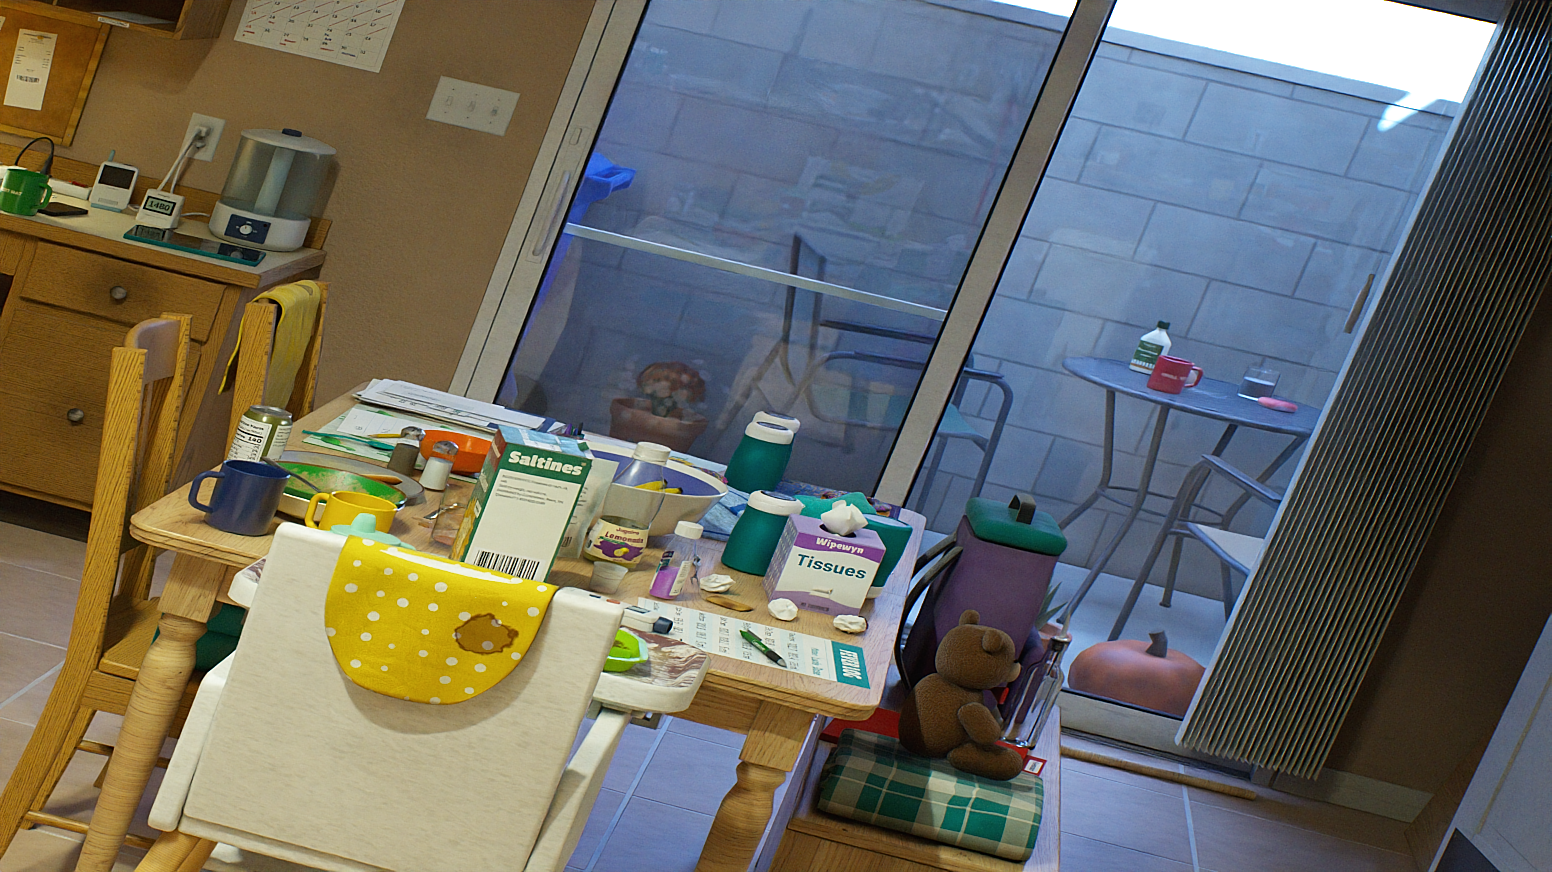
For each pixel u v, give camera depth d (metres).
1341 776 6.345
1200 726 6.275
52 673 5.339
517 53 6.411
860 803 4.076
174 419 4.384
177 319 4.353
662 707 3.426
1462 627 6.261
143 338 4.196
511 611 3.114
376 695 3.187
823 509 4.756
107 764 4.775
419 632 3.134
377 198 6.517
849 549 4.137
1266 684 6.262
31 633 5.553
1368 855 6.016
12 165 6.632
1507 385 6.164
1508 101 5.991
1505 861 5.438
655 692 3.419
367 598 3.142
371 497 3.892
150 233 6.186
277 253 6.361
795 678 3.771
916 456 6.416
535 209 6.468
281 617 3.182
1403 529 6.161
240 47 6.515
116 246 6.054
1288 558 6.201
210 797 3.268
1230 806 6.161
